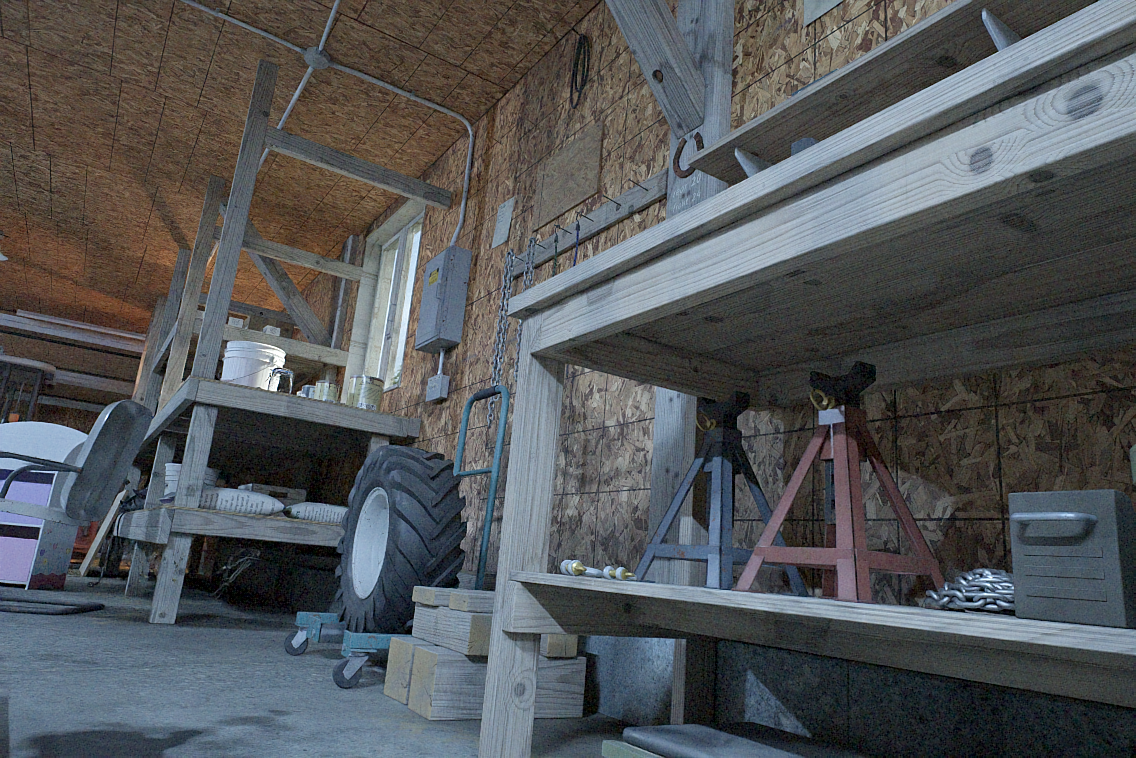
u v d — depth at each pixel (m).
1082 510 0.812
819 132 1.728
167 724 1.418
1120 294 1.187
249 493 3.440
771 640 1.192
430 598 1.900
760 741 1.203
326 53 3.496
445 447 3.410
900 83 1.541
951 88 0.791
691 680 1.594
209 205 4.737
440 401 3.571
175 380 4.467
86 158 4.715
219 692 1.760
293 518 3.597
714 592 0.963
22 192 5.286
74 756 1.169
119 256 6.348
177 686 1.786
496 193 3.528
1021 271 1.152
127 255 6.309
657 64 2.196
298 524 3.321
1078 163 0.711
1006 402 1.360
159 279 6.834
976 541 1.353
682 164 2.237
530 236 3.130
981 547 1.344
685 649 1.602
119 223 5.669
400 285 4.822
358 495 2.518
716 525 1.333
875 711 1.319
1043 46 0.716
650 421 2.208
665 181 2.361
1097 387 1.242
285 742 1.366
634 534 2.161
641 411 2.254
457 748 1.435
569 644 1.850
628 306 1.252
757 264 1.017
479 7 3.135
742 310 1.419
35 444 4.420
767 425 1.826
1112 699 0.805
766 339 1.572
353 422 3.529
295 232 5.544
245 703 1.665
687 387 1.675
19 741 1.222
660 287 1.188
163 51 3.604
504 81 3.600
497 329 3.211
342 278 5.407
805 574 1.645
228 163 4.617
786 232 0.984
